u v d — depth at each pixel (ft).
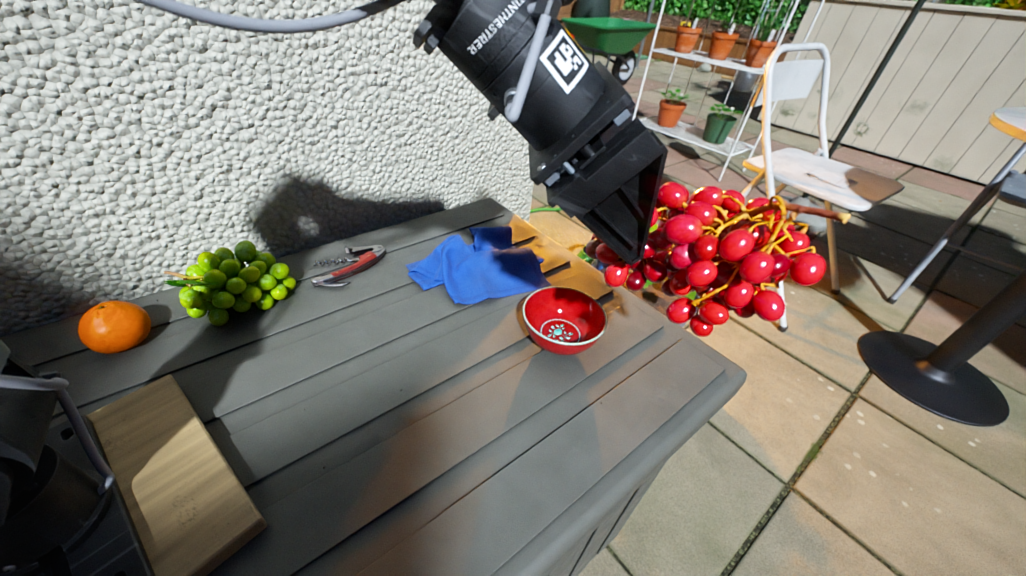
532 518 1.087
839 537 2.825
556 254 2.100
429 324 1.651
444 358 1.505
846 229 6.499
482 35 0.711
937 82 8.369
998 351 4.438
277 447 1.197
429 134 2.208
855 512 2.964
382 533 1.045
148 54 1.386
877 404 3.759
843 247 6.034
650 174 0.832
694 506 2.929
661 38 18.226
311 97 1.761
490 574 0.981
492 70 0.752
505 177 2.734
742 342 4.304
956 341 3.769
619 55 12.273
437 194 2.462
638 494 1.992
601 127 0.741
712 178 7.839
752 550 2.725
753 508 2.945
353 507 1.080
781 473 3.173
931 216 7.085
